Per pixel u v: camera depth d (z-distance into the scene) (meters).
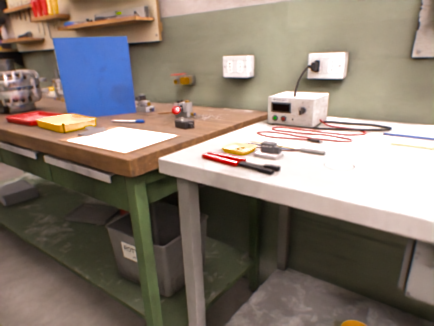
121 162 0.843
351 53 1.110
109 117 1.400
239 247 1.731
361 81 1.118
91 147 0.947
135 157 0.840
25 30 2.301
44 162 1.194
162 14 1.553
